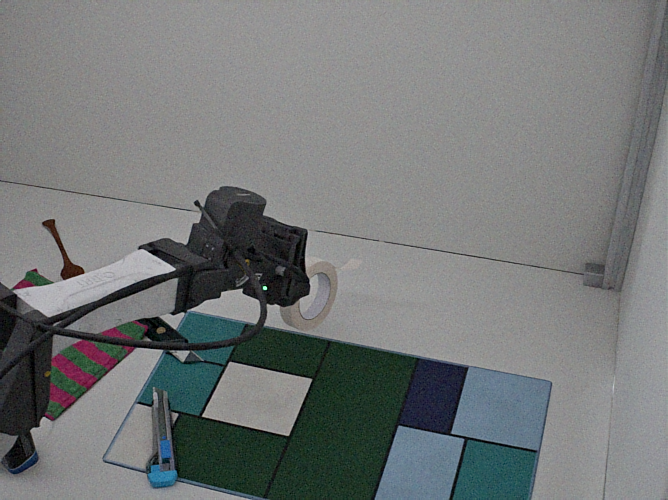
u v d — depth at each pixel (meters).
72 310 0.956
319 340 1.476
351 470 1.291
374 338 1.482
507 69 1.411
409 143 1.528
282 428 1.345
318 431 1.341
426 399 1.388
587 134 1.443
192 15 1.480
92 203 1.731
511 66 1.407
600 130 1.433
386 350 1.461
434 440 1.331
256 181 1.644
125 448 1.312
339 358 1.448
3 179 1.781
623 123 1.416
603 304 1.543
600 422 1.357
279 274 1.256
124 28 1.522
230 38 1.490
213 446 1.318
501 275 1.594
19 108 1.670
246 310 1.526
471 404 1.381
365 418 1.360
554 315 1.523
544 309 1.533
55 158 1.719
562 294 1.560
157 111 1.605
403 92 1.476
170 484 1.263
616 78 1.376
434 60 1.431
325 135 1.557
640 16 1.310
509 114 1.455
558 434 1.341
